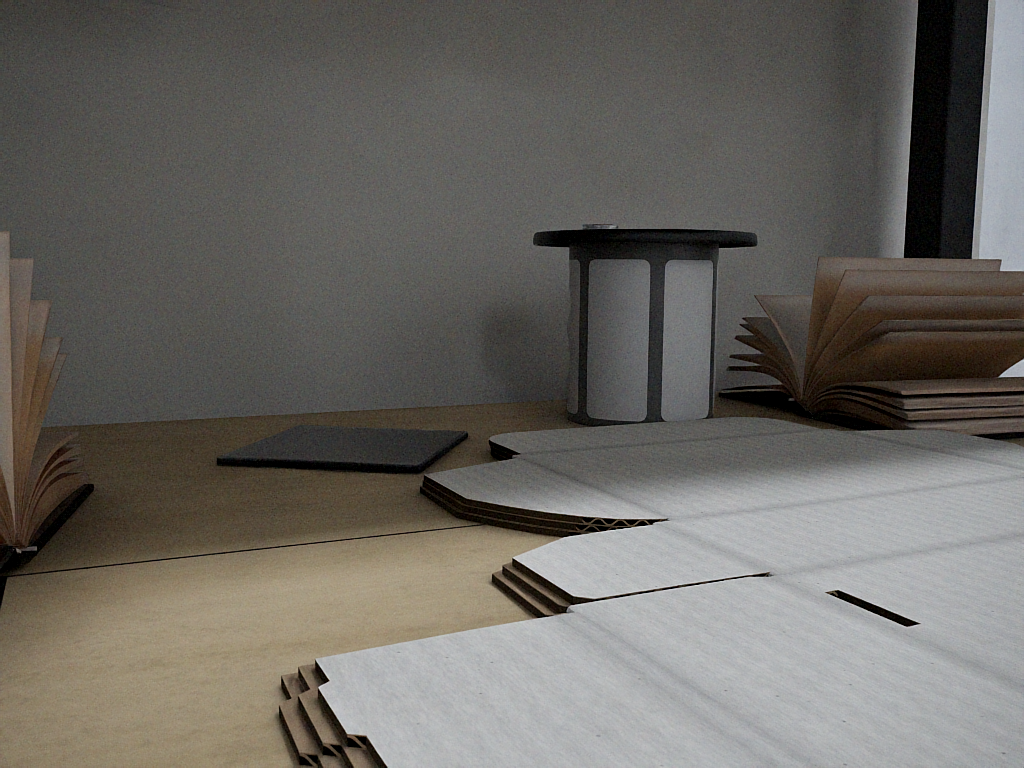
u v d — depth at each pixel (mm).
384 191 698
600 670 207
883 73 877
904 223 908
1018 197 2034
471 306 736
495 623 258
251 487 418
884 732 180
